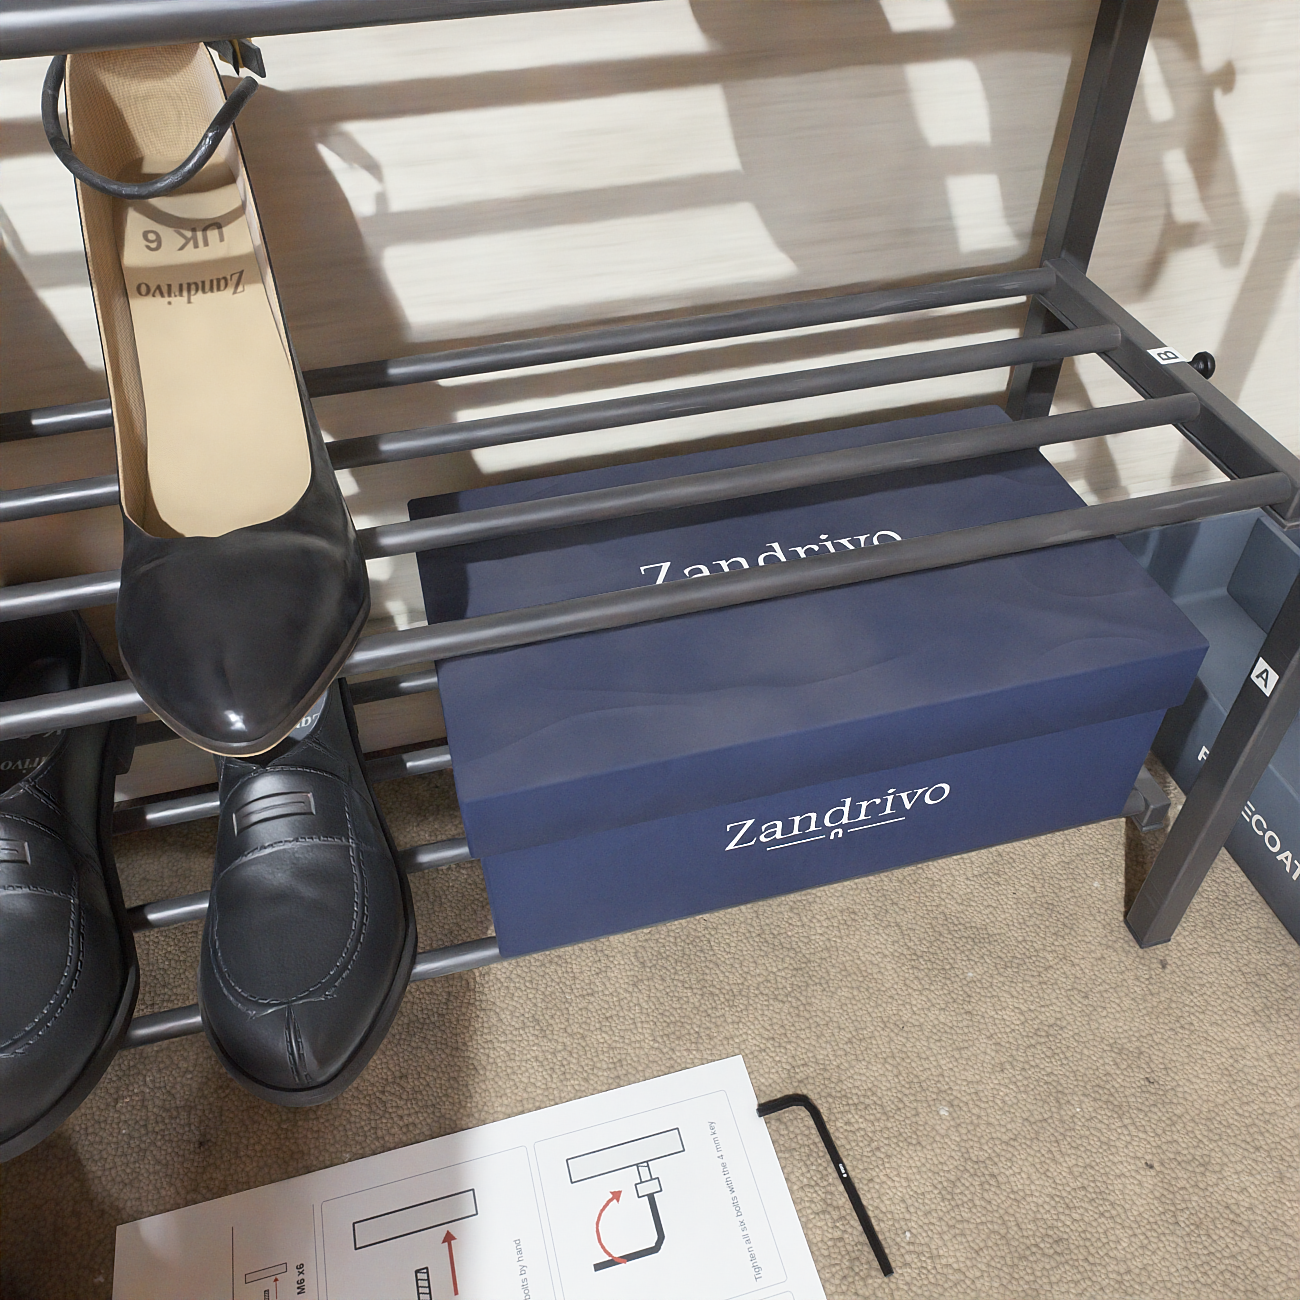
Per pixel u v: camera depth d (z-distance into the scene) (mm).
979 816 514
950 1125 540
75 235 481
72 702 350
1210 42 550
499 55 475
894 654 463
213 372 397
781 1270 495
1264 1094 549
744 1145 534
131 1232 510
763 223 556
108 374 374
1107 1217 509
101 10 230
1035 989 590
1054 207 557
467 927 622
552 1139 537
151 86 412
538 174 512
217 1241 507
